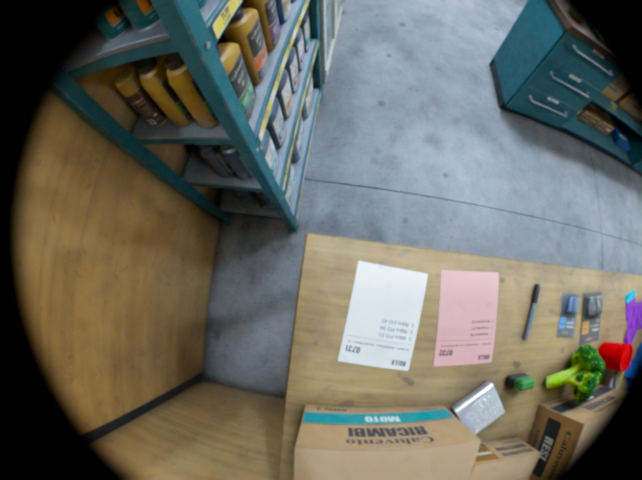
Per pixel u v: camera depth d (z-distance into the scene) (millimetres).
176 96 523
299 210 1502
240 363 1347
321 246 612
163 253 940
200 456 616
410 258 611
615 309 591
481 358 570
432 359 571
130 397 679
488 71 1740
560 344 574
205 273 1343
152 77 429
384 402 551
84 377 475
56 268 419
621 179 1633
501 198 1544
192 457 594
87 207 522
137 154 650
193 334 1227
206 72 341
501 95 1614
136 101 503
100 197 569
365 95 1646
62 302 435
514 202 1542
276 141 942
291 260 1454
